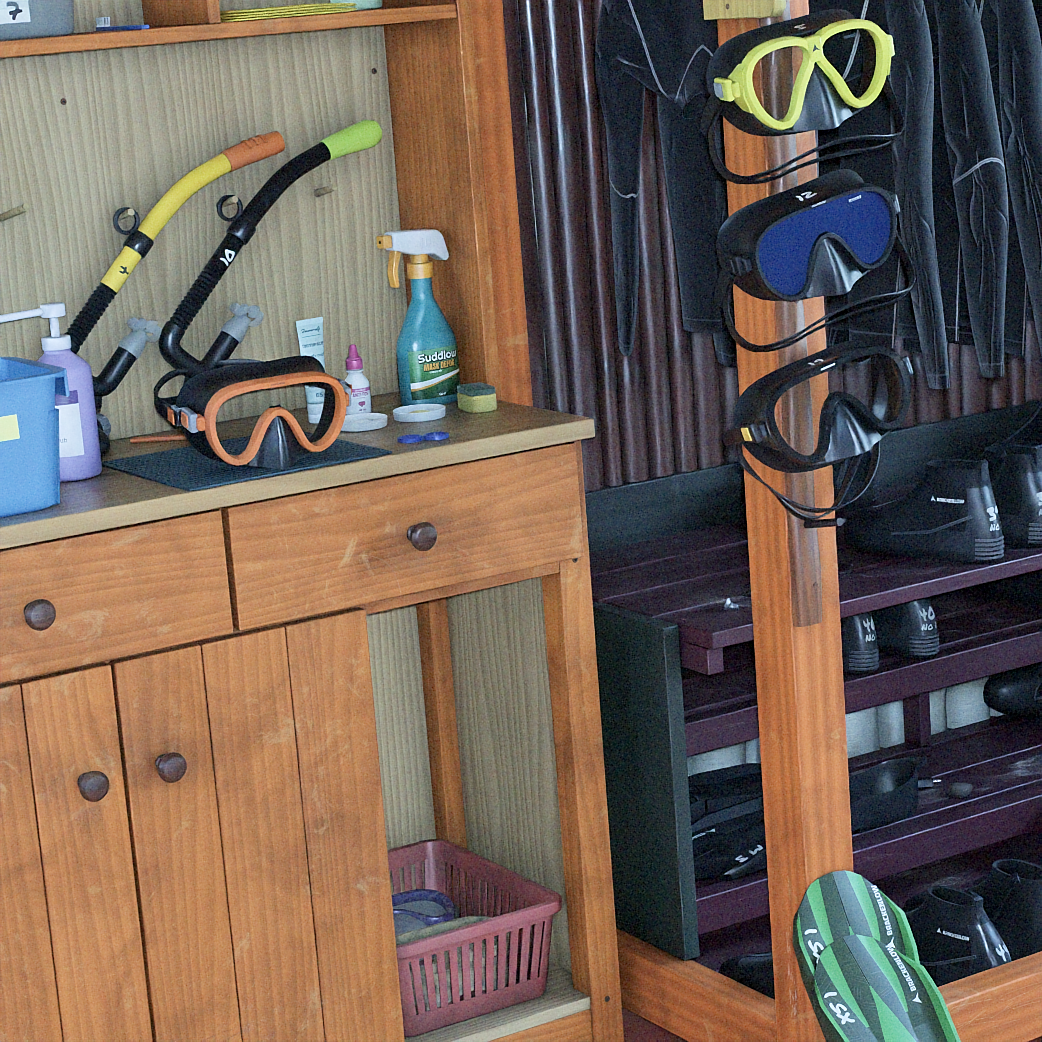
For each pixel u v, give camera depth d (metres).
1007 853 3.785
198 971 2.973
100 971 2.907
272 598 2.958
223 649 2.934
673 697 3.228
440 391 3.315
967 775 3.820
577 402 3.642
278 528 2.950
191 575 2.900
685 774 3.254
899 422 2.790
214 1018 2.992
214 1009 2.990
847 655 3.587
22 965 2.856
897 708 4.030
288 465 2.956
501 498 3.103
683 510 3.752
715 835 3.572
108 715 2.870
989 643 3.690
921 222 3.107
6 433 2.786
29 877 2.846
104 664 2.865
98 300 3.170
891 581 3.346
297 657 2.986
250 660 2.954
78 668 2.856
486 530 3.098
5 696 2.802
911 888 3.676
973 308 3.190
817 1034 3.000
